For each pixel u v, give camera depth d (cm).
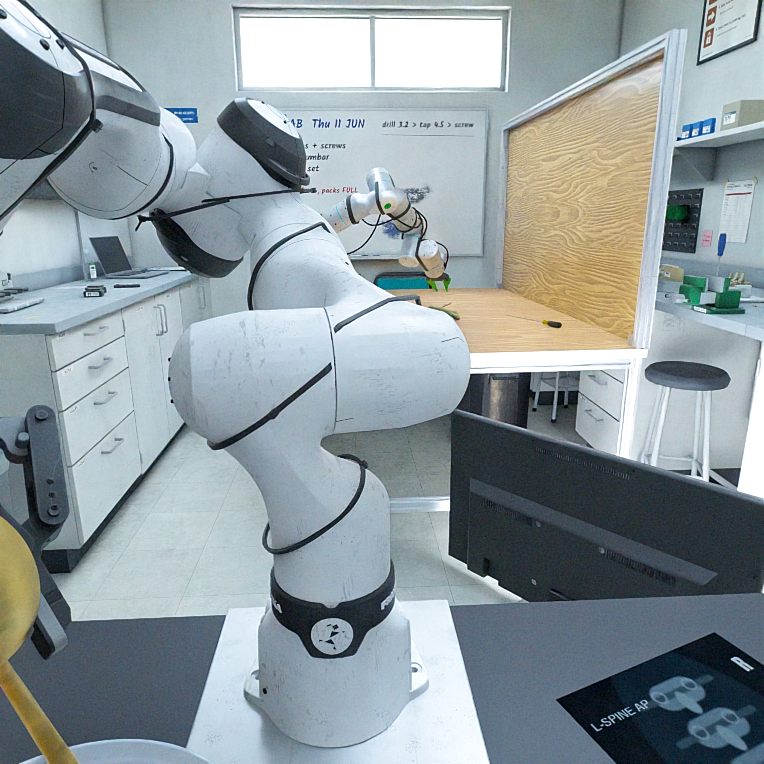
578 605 74.9
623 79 218.9
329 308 49.0
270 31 386.3
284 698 54.5
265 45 388.4
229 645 65.8
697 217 308.9
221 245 69.4
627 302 220.8
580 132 257.7
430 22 390.2
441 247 418.8
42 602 23.7
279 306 57.1
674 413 264.1
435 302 324.0
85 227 337.0
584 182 255.2
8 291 218.0
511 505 182.3
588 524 165.8
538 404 399.9
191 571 214.0
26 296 255.7
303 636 51.6
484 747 52.9
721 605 74.6
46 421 27.5
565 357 205.7
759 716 58.0
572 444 166.3
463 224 415.4
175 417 323.6
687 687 61.7
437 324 49.1
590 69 394.1
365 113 392.3
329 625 50.8
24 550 21.4
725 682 62.3
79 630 71.1
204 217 67.0
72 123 32.1
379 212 242.3
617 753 54.2
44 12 296.1
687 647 67.4
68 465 202.4
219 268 71.7
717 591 143.1
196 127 390.2
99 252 327.4
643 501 152.6
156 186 55.2
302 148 67.6
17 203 34.7
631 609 74.0
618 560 161.2
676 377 224.9
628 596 158.1
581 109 256.0
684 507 145.1
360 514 49.5
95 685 62.7
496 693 61.2
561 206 281.5
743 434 268.8
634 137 212.2
